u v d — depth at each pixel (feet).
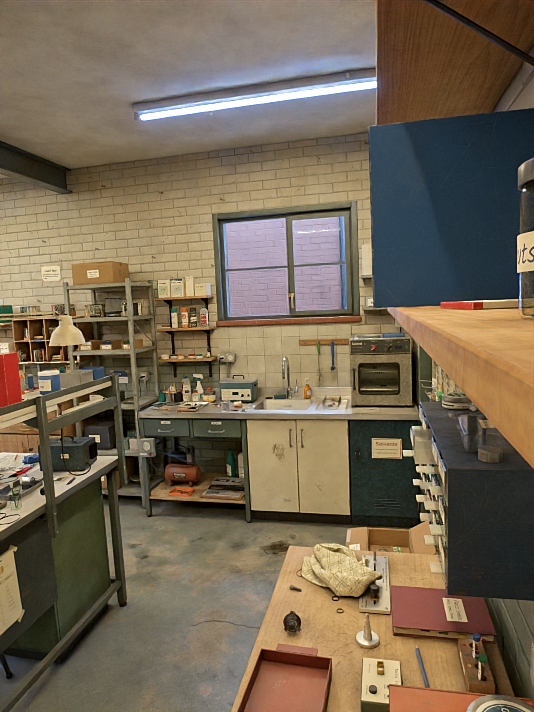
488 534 2.549
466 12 2.335
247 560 10.206
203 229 13.401
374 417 10.892
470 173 2.655
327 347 12.976
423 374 10.314
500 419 0.441
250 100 9.307
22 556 6.384
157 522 12.219
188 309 13.760
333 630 3.746
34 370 15.125
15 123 10.407
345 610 3.985
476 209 2.668
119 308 13.261
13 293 14.986
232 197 13.125
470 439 3.048
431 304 2.778
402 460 10.954
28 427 13.188
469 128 2.630
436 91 3.261
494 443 2.941
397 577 4.421
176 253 13.667
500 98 3.490
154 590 9.250
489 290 2.700
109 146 12.264
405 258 2.781
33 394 7.300
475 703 1.754
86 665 7.314
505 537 2.531
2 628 5.987
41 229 14.526
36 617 6.602
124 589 8.776
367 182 12.308
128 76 8.579
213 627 8.098
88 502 8.129
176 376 14.045
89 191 14.040
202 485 13.104
